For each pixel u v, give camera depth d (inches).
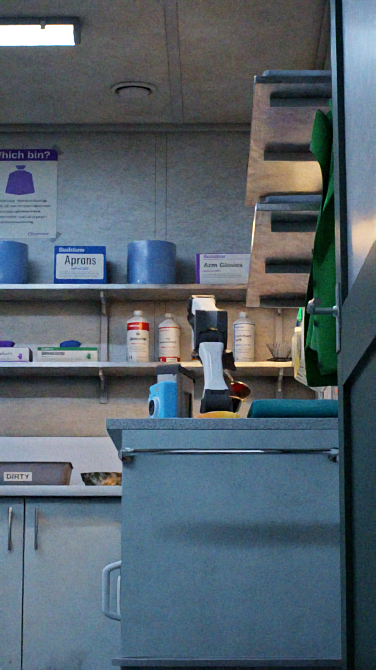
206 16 225.65
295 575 158.89
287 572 158.96
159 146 274.24
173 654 157.41
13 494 237.89
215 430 161.93
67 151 274.20
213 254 260.69
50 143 274.52
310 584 158.70
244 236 270.85
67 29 225.27
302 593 158.52
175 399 168.85
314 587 158.64
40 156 273.99
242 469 161.10
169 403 168.55
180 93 257.89
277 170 194.80
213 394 183.23
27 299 267.06
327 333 146.75
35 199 272.43
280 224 165.21
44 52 239.83
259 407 165.41
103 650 234.85
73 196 272.55
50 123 273.69
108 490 237.90
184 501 160.49
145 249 261.11
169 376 193.93
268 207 160.95
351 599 124.79
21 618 235.90
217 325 190.59
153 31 231.39
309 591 158.56
